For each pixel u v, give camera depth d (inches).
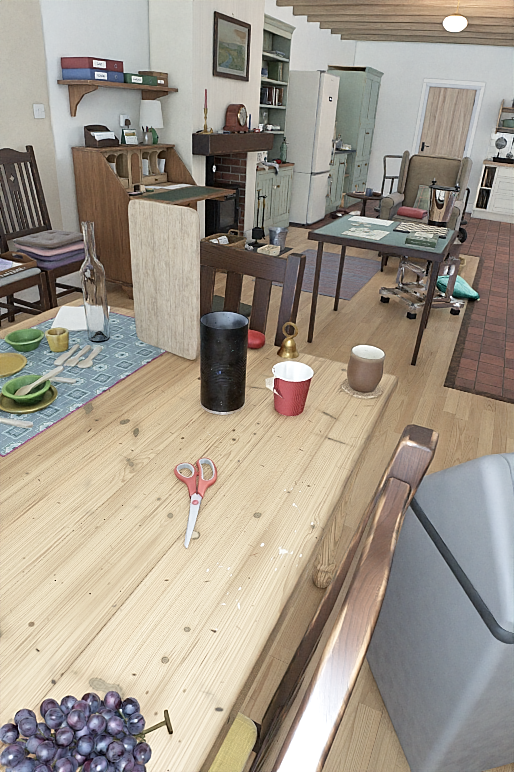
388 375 49.92
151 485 33.66
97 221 143.44
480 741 39.45
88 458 35.78
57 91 127.43
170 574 27.31
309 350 124.73
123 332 55.51
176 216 44.02
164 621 24.72
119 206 137.79
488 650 32.45
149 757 17.54
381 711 49.15
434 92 319.36
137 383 45.72
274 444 38.60
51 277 115.63
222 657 23.22
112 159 143.40
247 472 35.45
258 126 215.78
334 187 288.99
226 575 27.48
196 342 48.87
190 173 166.65
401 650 45.16
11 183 118.68
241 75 176.65
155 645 23.55
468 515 34.26
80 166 137.65
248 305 147.15
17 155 118.70
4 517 30.18
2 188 116.88
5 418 38.96
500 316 155.67
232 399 41.42
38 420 39.54
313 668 10.90
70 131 135.18
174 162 163.14
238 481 34.54
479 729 37.97
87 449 36.69
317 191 254.90
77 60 122.69
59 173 135.89
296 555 29.02
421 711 41.65
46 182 132.73
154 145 152.76
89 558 27.90
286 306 54.33
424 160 212.09
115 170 144.19
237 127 175.02
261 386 46.51
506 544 31.18
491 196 312.21
